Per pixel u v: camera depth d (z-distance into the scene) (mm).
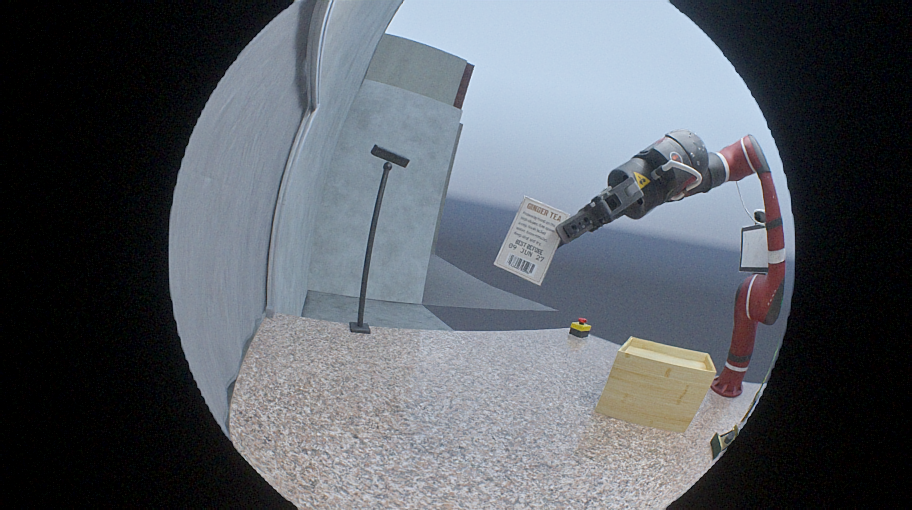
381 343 653
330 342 554
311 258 3165
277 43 137
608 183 329
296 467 141
